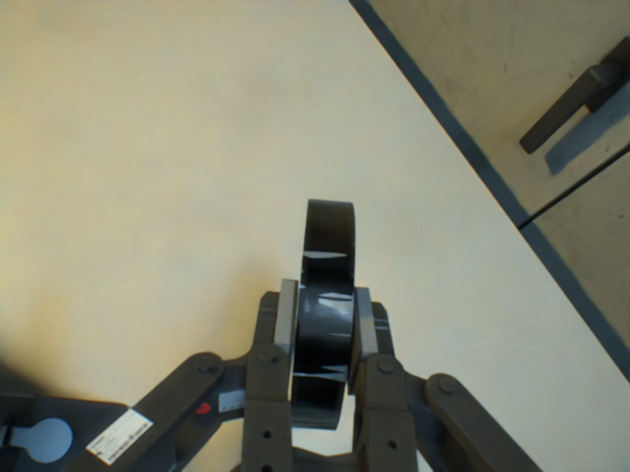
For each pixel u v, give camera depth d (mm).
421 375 467
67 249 462
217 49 581
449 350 481
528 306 513
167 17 588
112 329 440
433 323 489
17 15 557
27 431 333
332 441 432
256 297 472
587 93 441
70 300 444
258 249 491
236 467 111
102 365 427
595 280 594
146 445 110
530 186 623
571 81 502
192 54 572
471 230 538
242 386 135
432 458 139
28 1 567
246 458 105
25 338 426
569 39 483
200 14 598
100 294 450
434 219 536
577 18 466
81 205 481
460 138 706
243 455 106
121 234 476
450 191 553
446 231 532
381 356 145
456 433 127
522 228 673
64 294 445
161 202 495
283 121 555
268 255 490
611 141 492
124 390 422
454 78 660
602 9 440
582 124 514
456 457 140
